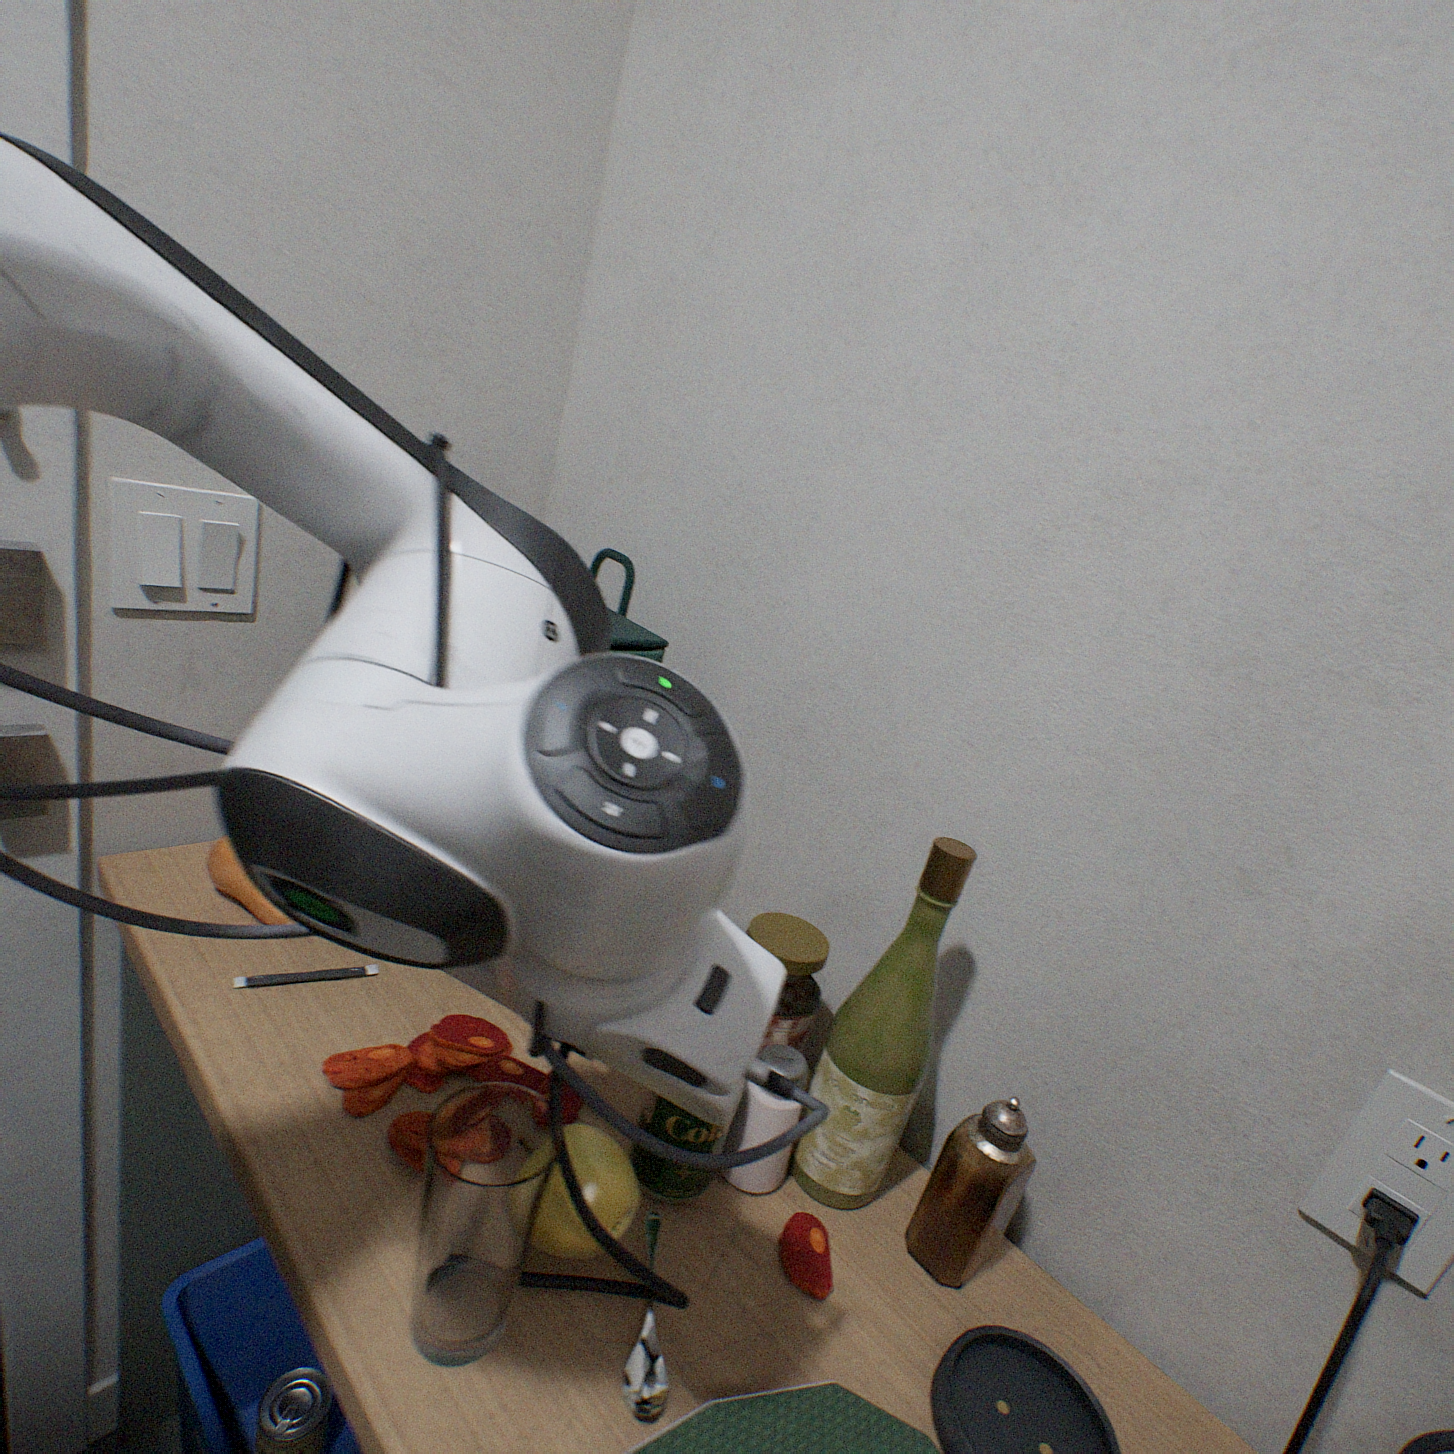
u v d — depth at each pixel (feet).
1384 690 1.601
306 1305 1.633
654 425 2.901
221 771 0.891
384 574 1.029
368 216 2.516
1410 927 1.604
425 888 0.855
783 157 2.444
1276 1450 1.835
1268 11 1.638
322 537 1.077
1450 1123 1.569
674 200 2.751
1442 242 1.494
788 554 2.550
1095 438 1.920
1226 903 1.815
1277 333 1.670
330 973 2.403
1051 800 2.059
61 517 2.256
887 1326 1.857
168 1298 3.335
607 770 0.792
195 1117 3.229
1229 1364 1.886
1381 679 1.603
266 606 2.766
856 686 2.421
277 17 2.190
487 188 2.716
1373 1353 1.700
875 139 2.238
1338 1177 1.699
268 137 2.277
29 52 1.882
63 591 2.325
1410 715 1.578
